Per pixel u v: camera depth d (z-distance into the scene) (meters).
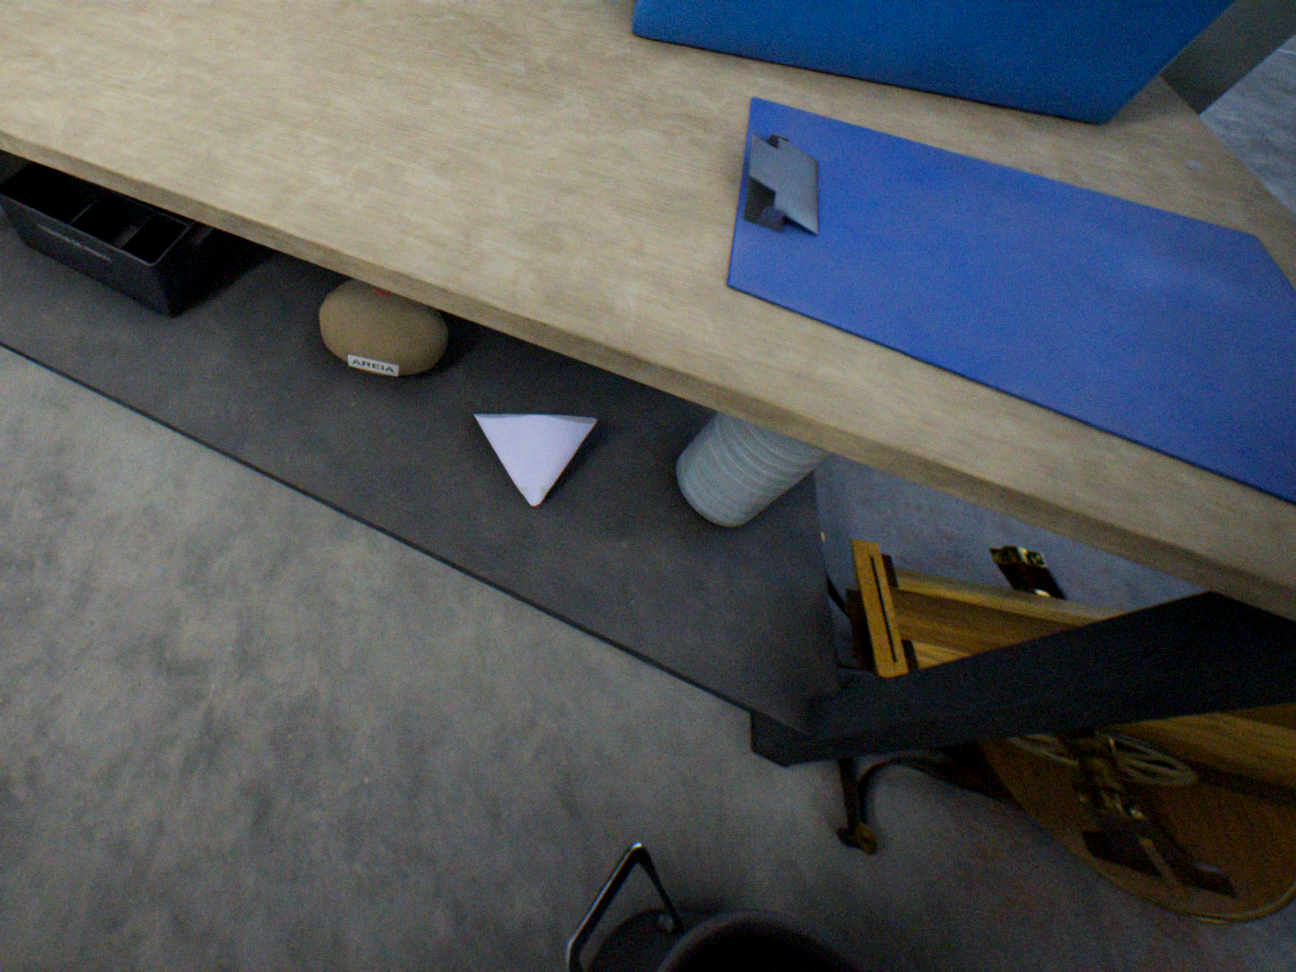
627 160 0.489
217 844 0.771
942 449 0.323
